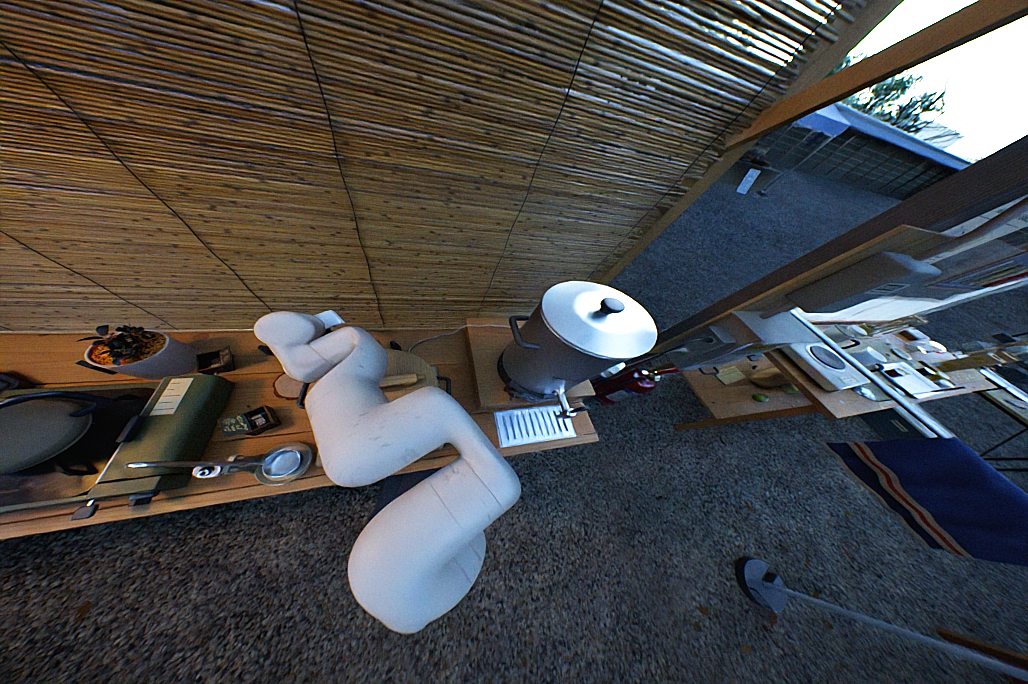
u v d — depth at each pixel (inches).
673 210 23.15
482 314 34.87
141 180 14.75
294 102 12.60
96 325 25.68
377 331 34.56
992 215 32.93
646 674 38.27
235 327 29.44
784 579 50.98
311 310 28.55
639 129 15.96
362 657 33.92
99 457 19.13
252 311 27.14
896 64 11.63
